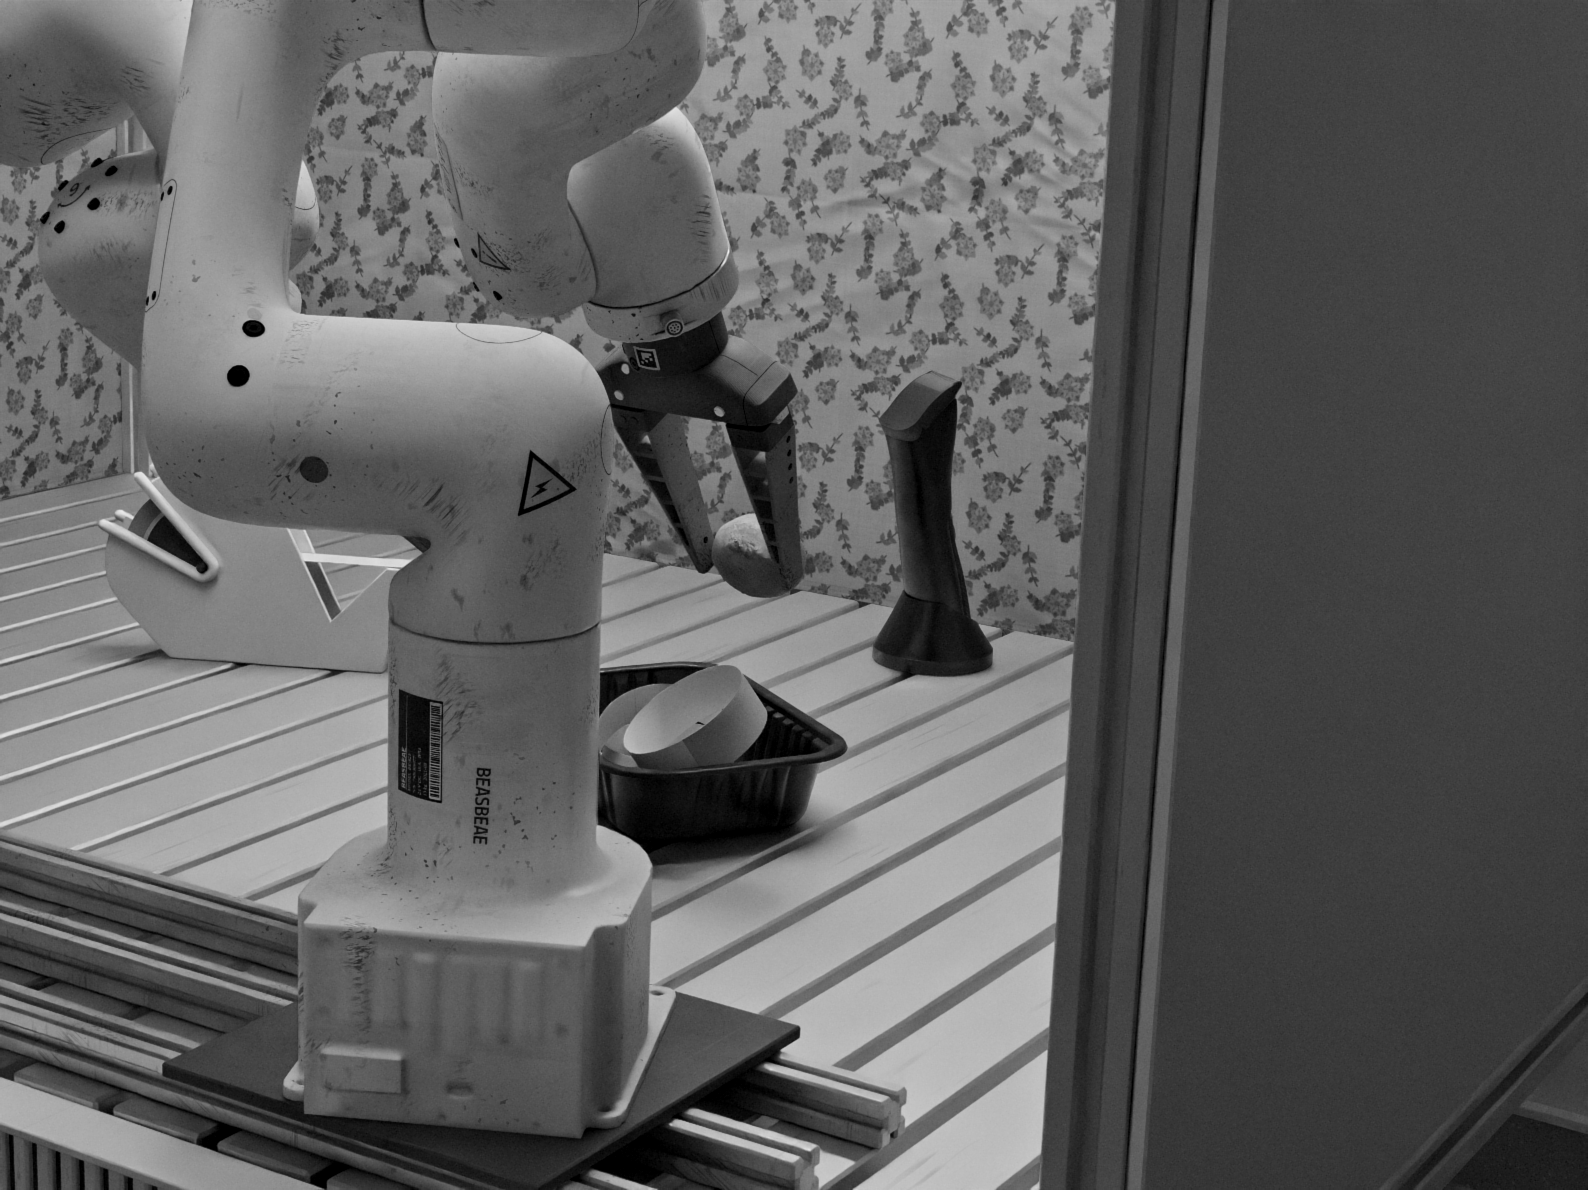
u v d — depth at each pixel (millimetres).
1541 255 1074
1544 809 1203
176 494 1060
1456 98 964
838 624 1863
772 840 1450
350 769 1534
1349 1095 1039
